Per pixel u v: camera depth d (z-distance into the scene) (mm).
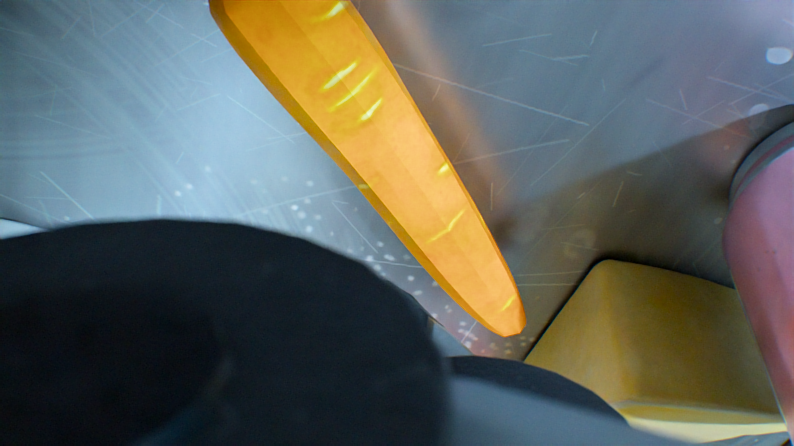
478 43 209
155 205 254
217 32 211
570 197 242
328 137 194
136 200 253
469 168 237
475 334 288
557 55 210
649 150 229
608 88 216
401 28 207
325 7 180
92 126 235
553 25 204
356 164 200
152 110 229
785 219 196
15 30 214
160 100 227
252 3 175
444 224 214
